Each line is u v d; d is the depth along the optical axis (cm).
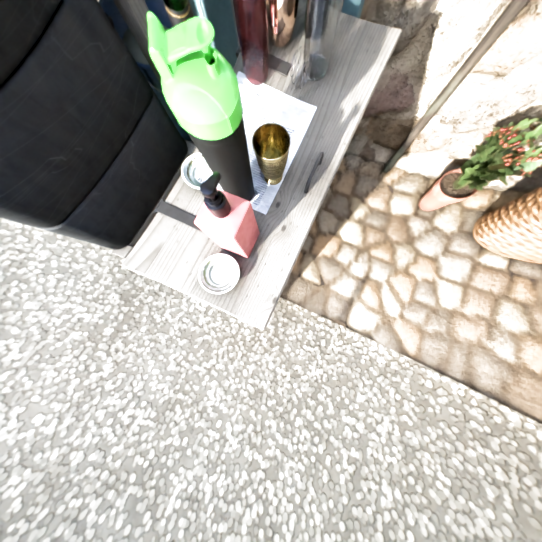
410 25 66.2
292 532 72.2
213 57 22.4
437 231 93.4
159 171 50.3
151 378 81.3
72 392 81.4
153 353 83.1
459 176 85.1
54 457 77.9
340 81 47.5
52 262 91.8
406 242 92.8
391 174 99.4
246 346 83.0
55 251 92.8
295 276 89.9
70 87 34.8
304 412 77.6
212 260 37.6
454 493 74.3
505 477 75.1
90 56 35.9
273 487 73.8
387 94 79.2
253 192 41.0
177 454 76.1
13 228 94.9
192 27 20.6
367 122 90.8
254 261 39.1
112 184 42.4
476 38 65.9
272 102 46.9
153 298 87.9
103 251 92.7
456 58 68.3
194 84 21.9
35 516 75.4
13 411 81.1
